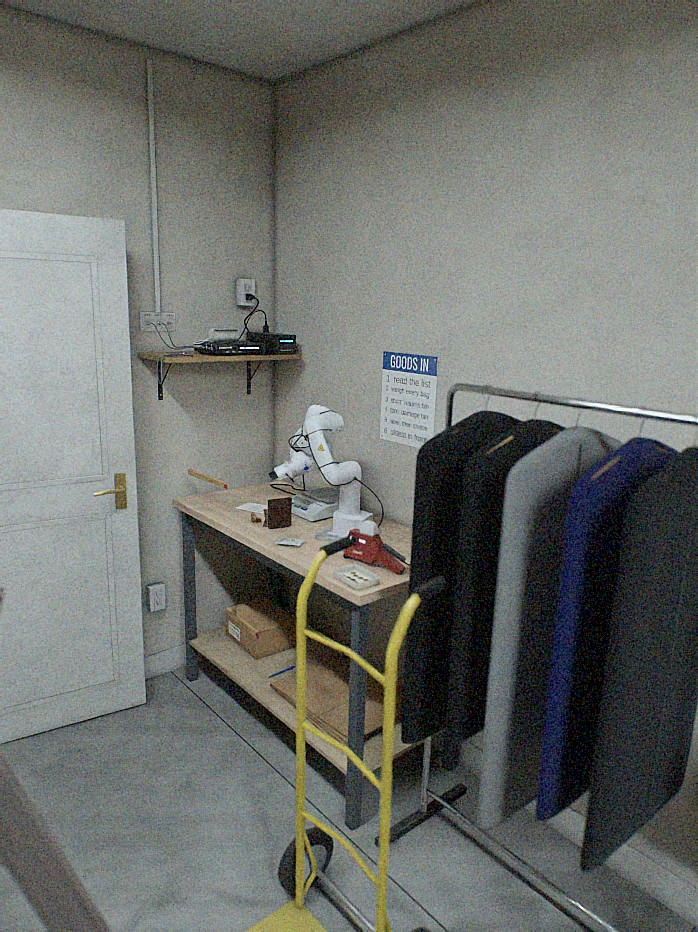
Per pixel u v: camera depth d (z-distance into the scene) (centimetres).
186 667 324.1
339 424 257.9
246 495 314.3
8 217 235.5
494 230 226.3
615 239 195.0
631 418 198.2
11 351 244.8
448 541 195.3
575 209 203.2
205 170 293.4
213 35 254.8
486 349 235.1
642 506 140.4
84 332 256.7
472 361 240.5
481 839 232.9
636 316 193.2
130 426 273.5
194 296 301.5
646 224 187.7
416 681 199.4
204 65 284.2
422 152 245.8
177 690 315.5
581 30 194.8
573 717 165.5
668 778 180.2
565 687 160.6
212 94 288.8
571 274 206.9
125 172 271.9
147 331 290.7
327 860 212.7
